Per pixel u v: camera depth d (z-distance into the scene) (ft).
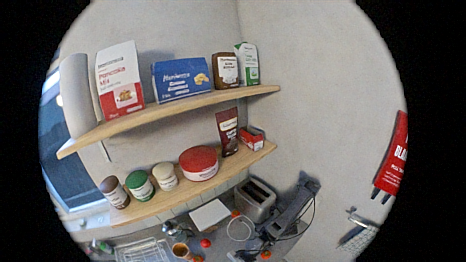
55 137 2.438
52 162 2.214
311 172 1.633
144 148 1.553
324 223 1.444
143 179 1.186
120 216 0.929
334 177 1.288
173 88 1.173
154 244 1.631
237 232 2.014
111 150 1.263
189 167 1.414
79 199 3.583
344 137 1.096
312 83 1.283
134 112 1.028
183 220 2.265
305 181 1.385
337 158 1.224
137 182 1.137
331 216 1.322
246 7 1.486
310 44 1.076
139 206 1.121
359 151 0.924
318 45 0.998
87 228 0.910
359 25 0.401
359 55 0.615
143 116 0.840
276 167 2.265
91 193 4.273
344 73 0.878
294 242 1.523
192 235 1.831
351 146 1.022
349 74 0.827
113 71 0.790
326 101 1.202
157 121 1.575
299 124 1.641
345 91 0.945
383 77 0.436
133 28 0.970
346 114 1.013
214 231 2.077
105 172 1.240
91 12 0.415
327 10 0.625
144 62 1.242
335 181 1.276
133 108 1.012
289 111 1.721
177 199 1.262
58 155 0.383
